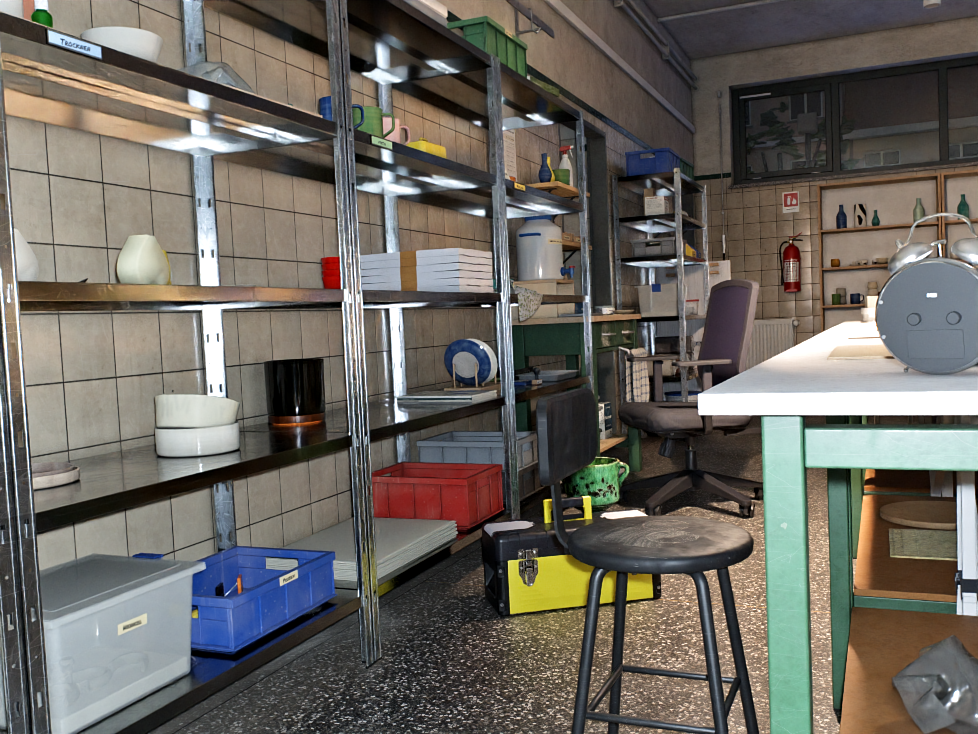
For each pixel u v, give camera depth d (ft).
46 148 6.565
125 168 7.242
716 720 4.875
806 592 2.990
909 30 26.723
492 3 14.239
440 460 11.301
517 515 10.703
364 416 7.608
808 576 3.046
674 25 25.652
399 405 9.936
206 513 8.025
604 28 20.074
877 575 7.122
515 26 15.113
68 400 6.691
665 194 23.033
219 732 6.488
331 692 7.111
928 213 26.830
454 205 12.703
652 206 20.147
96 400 6.929
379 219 10.897
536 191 11.555
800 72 27.959
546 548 8.793
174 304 7.641
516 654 7.741
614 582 8.962
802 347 5.843
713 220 29.278
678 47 27.520
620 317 15.180
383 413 9.113
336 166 7.477
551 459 5.115
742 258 29.009
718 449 18.645
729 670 7.188
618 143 20.962
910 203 26.997
